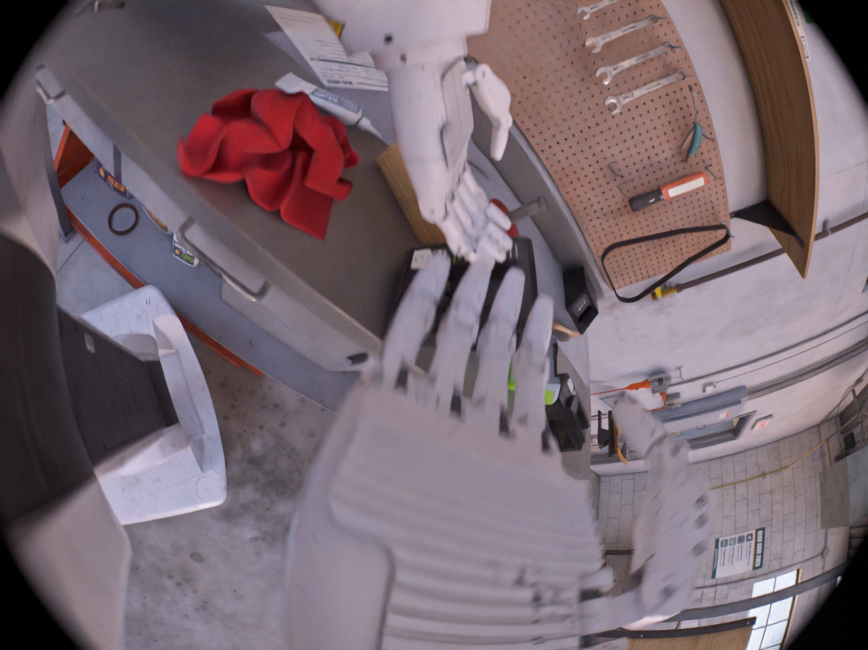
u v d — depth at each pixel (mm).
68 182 352
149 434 217
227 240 235
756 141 396
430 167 156
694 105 402
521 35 463
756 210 535
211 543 620
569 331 747
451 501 53
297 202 273
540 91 570
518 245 307
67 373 80
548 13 396
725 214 610
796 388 1095
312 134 246
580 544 54
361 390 78
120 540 55
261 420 933
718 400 1393
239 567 648
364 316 307
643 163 623
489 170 731
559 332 708
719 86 354
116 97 115
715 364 1202
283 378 865
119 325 407
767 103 263
